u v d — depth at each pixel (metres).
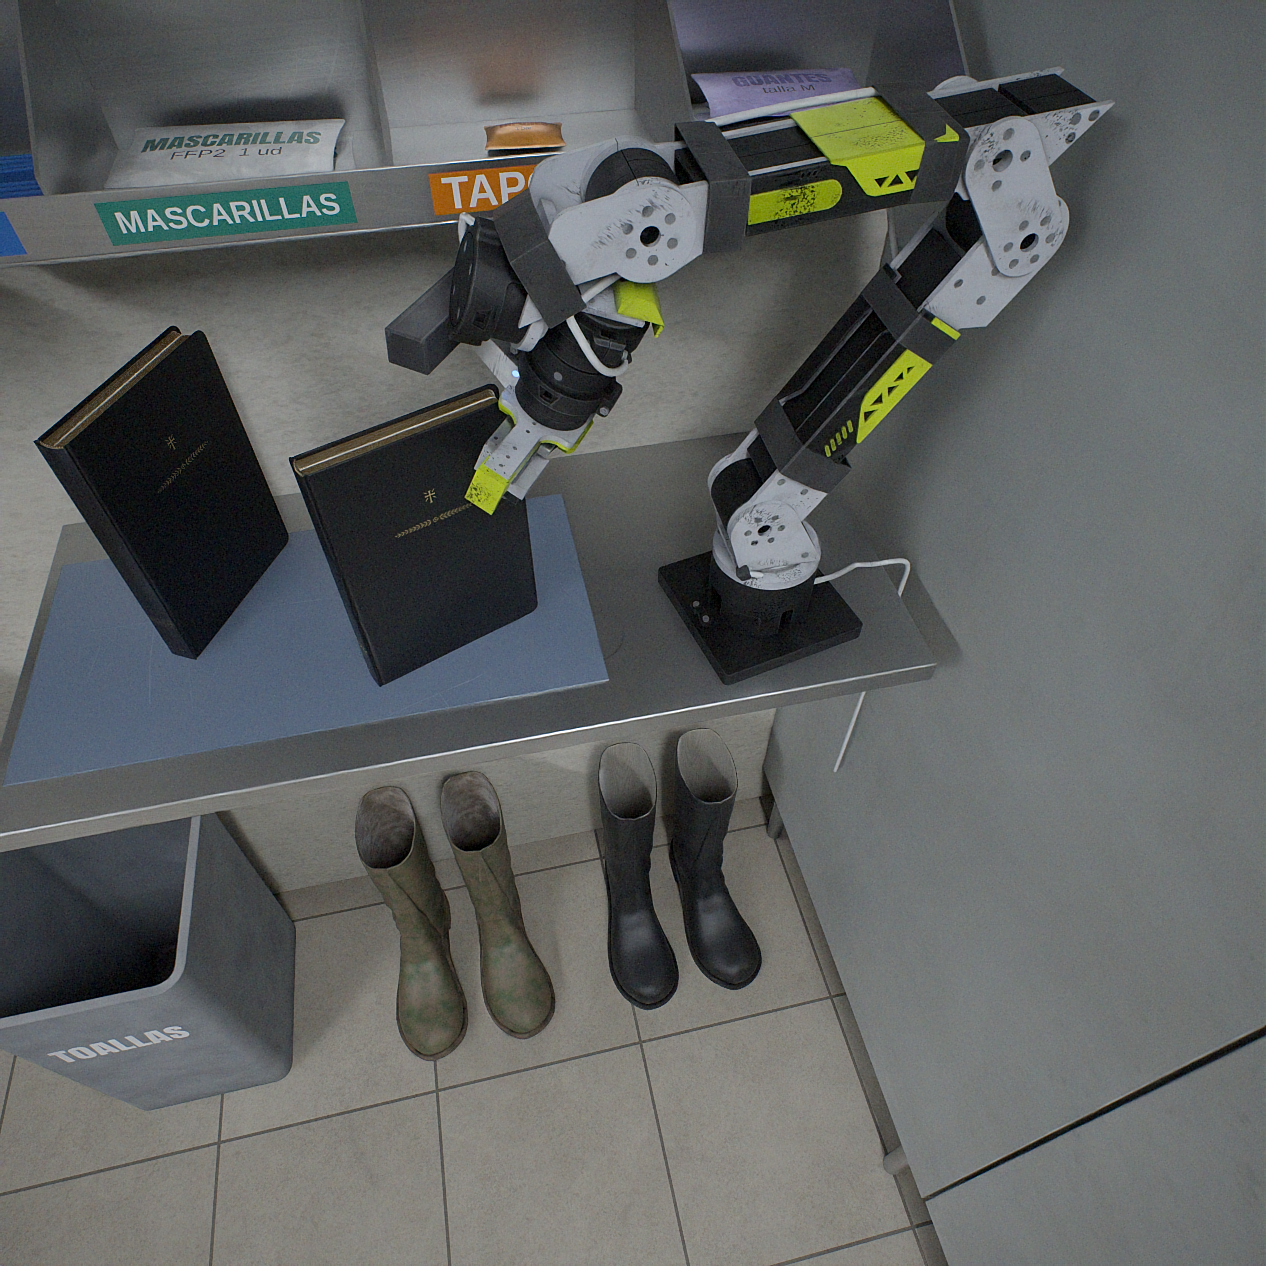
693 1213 1.263
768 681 0.761
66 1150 1.310
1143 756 0.609
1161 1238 0.679
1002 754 0.789
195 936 1.078
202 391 0.701
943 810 0.922
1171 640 0.566
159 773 0.698
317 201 0.547
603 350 0.526
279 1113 1.343
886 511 0.937
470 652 0.776
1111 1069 0.707
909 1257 1.231
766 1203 1.271
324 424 0.862
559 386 0.566
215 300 0.747
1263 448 0.476
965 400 0.753
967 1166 1.011
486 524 0.696
